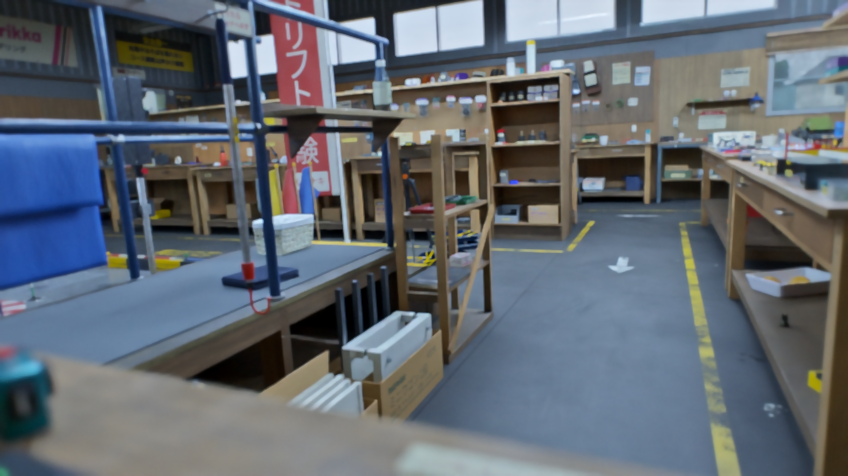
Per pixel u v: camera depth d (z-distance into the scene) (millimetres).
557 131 4728
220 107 6178
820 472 1155
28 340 1319
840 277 1069
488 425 1660
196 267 2081
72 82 7818
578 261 3775
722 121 6640
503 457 275
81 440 313
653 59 6821
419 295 2135
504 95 4713
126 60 8555
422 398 1844
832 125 3752
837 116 6157
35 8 7336
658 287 3041
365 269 2011
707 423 1607
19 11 7143
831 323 1108
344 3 8505
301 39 3674
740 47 6426
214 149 6443
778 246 2824
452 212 2129
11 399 309
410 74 8254
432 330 2001
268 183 1529
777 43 6217
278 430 313
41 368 323
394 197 2103
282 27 3719
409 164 4754
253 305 1411
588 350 2200
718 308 2633
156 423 329
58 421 338
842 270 1065
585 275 3386
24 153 1552
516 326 2527
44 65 7460
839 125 3316
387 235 2242
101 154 8248
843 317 1079
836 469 1132
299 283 1754
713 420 1622
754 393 1774
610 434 1575
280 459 283
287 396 1397
